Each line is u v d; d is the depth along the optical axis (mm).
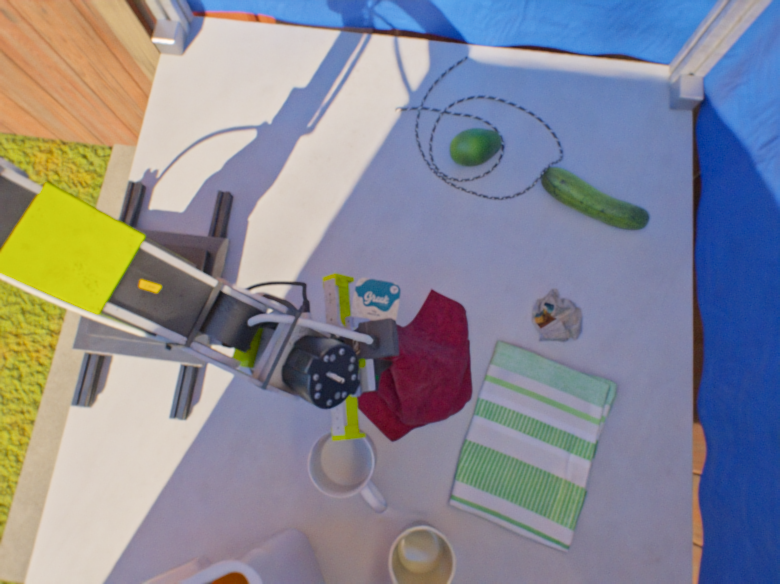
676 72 858
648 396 771
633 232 827
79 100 1409
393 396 750
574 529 706
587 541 727
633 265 815
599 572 718
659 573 718
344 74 891
